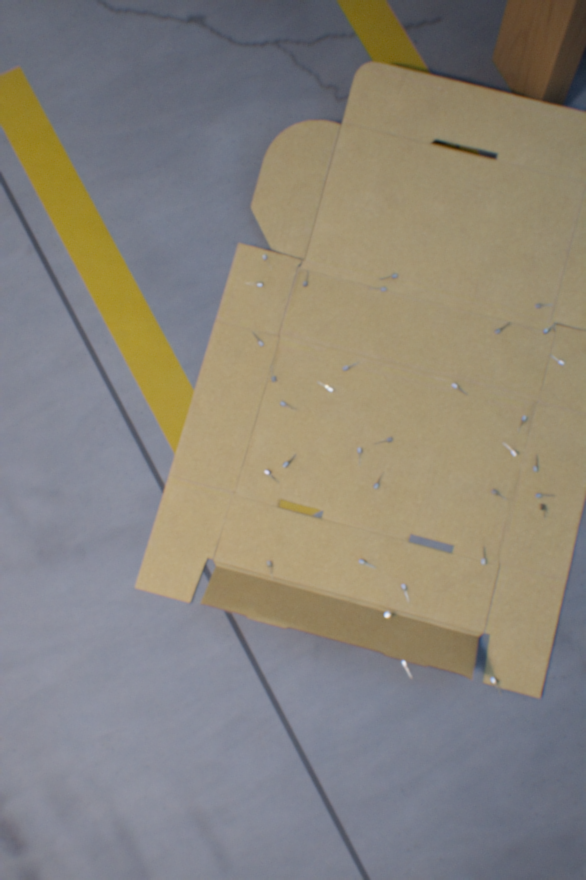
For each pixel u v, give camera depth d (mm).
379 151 1637
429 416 1591
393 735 1507
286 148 1632
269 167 1629
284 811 1488
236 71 1701
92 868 1473
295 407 1594
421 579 1545
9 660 1526
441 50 1707
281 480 1573
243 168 1669
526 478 1574
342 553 1552
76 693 1518
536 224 1623
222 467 1577
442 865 1474
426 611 1535
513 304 1619
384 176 1635
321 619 1500
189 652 1529
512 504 1566
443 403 1595
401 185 1633
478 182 1629
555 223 1622
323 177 1638
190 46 1709
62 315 1624
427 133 1635
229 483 1572
